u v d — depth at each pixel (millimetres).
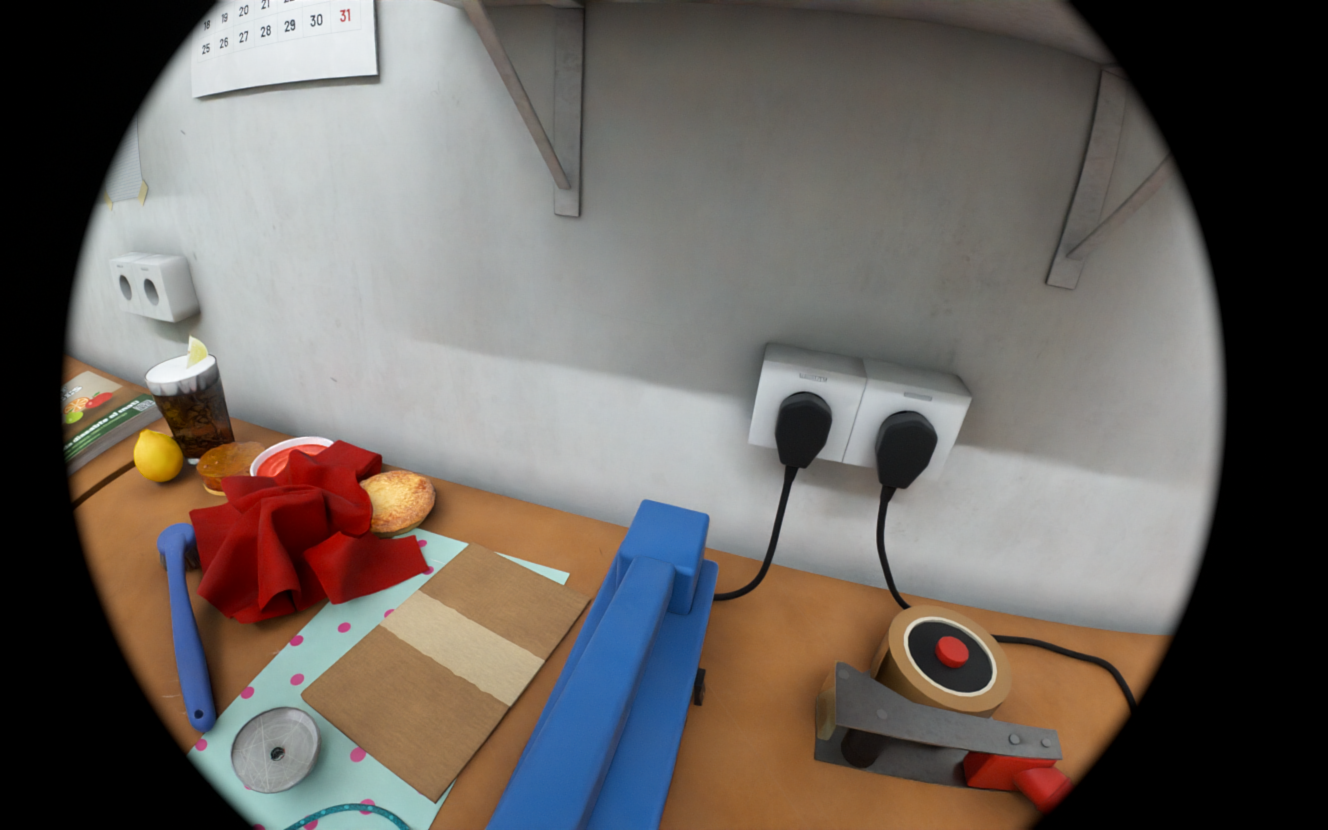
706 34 354
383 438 645
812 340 435
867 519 498
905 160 355
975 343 397
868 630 463
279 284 581
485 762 338
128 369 786
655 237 434
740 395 477
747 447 500
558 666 413
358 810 294
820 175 377
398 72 428
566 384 527
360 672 383
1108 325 359
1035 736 310
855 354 430
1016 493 442
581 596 475
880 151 358
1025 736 311
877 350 423
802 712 388
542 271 478
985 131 331
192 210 573
